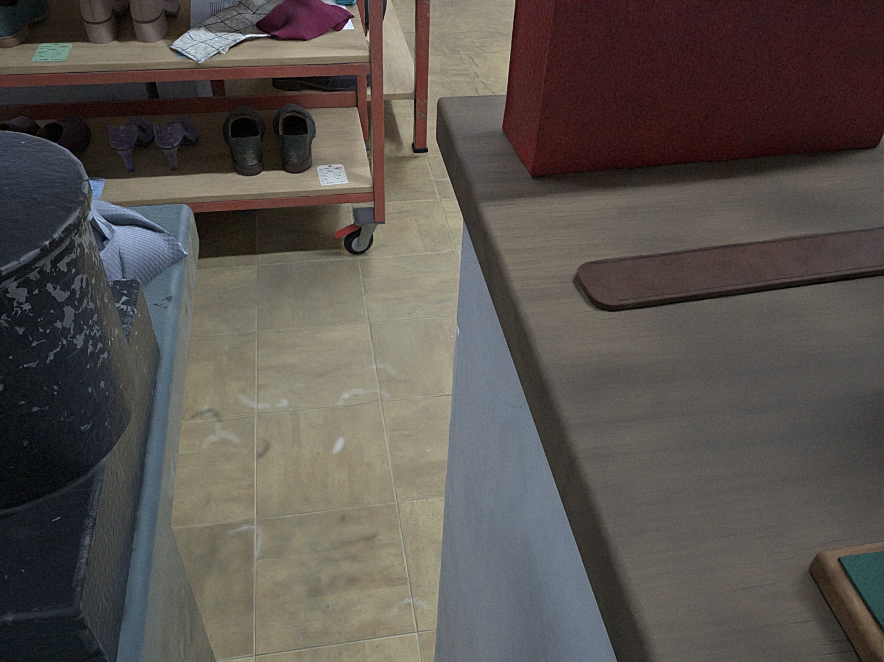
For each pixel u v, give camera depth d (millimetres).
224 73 1518
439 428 1477
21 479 211
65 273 195
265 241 1912
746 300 381
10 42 1501
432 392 1547
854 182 472
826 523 284
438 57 2802
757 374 342
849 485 298
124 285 294
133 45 1537
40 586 201
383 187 1746
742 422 320
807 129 481
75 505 219
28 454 207
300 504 1336
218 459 1402
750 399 331
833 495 294
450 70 2721
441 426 1481
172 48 1515
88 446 221
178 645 516
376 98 1604
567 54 414
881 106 484
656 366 344
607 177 466
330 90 2137
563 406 324
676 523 282
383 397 1532
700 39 421
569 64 418
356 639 1159
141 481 272
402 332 1679
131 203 1671
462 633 710
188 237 393
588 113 439
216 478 1371
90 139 1847
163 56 1503
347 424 1476
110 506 233
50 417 206
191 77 1512
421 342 1657
